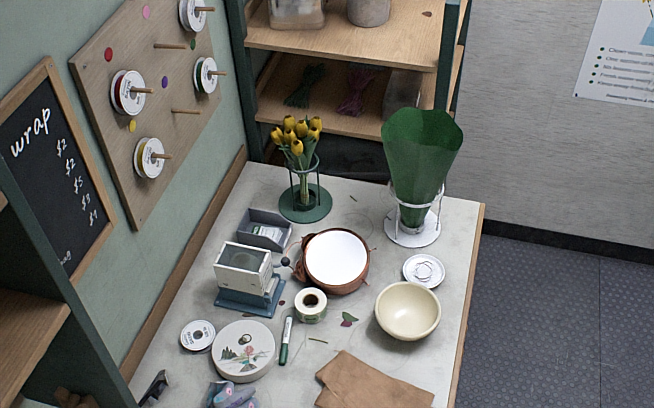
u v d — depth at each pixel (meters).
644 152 2.386
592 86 2.249
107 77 1.175
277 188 1.921
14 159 0.988
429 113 1.622
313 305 1.630
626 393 2.386
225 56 1.723
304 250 1.667
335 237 1.685
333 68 2.060
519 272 2.781
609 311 2.631
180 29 1.413
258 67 1.983
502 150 2.566
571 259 2.820
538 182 2.633
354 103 1.896
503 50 2.247
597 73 2.208
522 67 2.274
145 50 1.287
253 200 1.890
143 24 1.262
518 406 2.365
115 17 1.172
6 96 0.951
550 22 2.125
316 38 1.715
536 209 2.743
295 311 1.620
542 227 2.809
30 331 0.763
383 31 1.728
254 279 1.533
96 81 1.145
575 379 2.431
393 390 1.447
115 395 0.977
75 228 1.177
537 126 2.436
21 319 0.775
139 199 1.371
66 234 1.154
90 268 1.267
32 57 1.000
